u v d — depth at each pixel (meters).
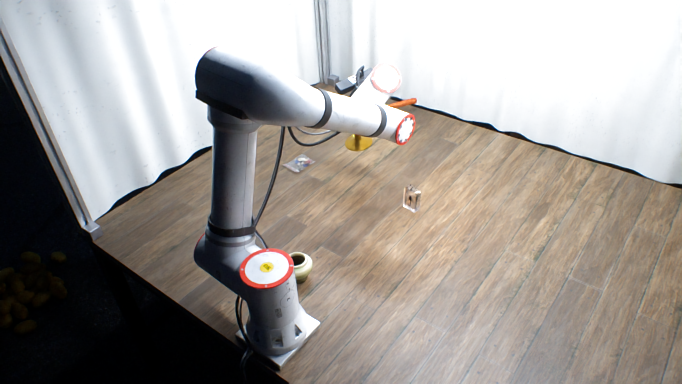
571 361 1.157
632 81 1.551
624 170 1.800
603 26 1.526
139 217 1.616
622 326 1.224
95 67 1.455
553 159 1.762
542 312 1.265
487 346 1.197
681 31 1.415
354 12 2.033
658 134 1.583
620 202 1.573
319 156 1.837
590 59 1.598
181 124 1.791
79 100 1.466
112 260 1.508
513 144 1.844
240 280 1.121
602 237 1.459
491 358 1.172
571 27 1.575
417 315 1.275
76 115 1.467
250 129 1.032
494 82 1.857
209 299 1.343
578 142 1.752
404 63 2.039
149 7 1.539
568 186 1.644
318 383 1.142
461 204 1.598
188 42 1.675
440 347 1.200
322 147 1.882
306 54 2.183
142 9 1.507
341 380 1.145
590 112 1.676
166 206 1.653
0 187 2.982
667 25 1.423
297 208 1.617
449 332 1.231
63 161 1.416
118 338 2.117
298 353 1.204
